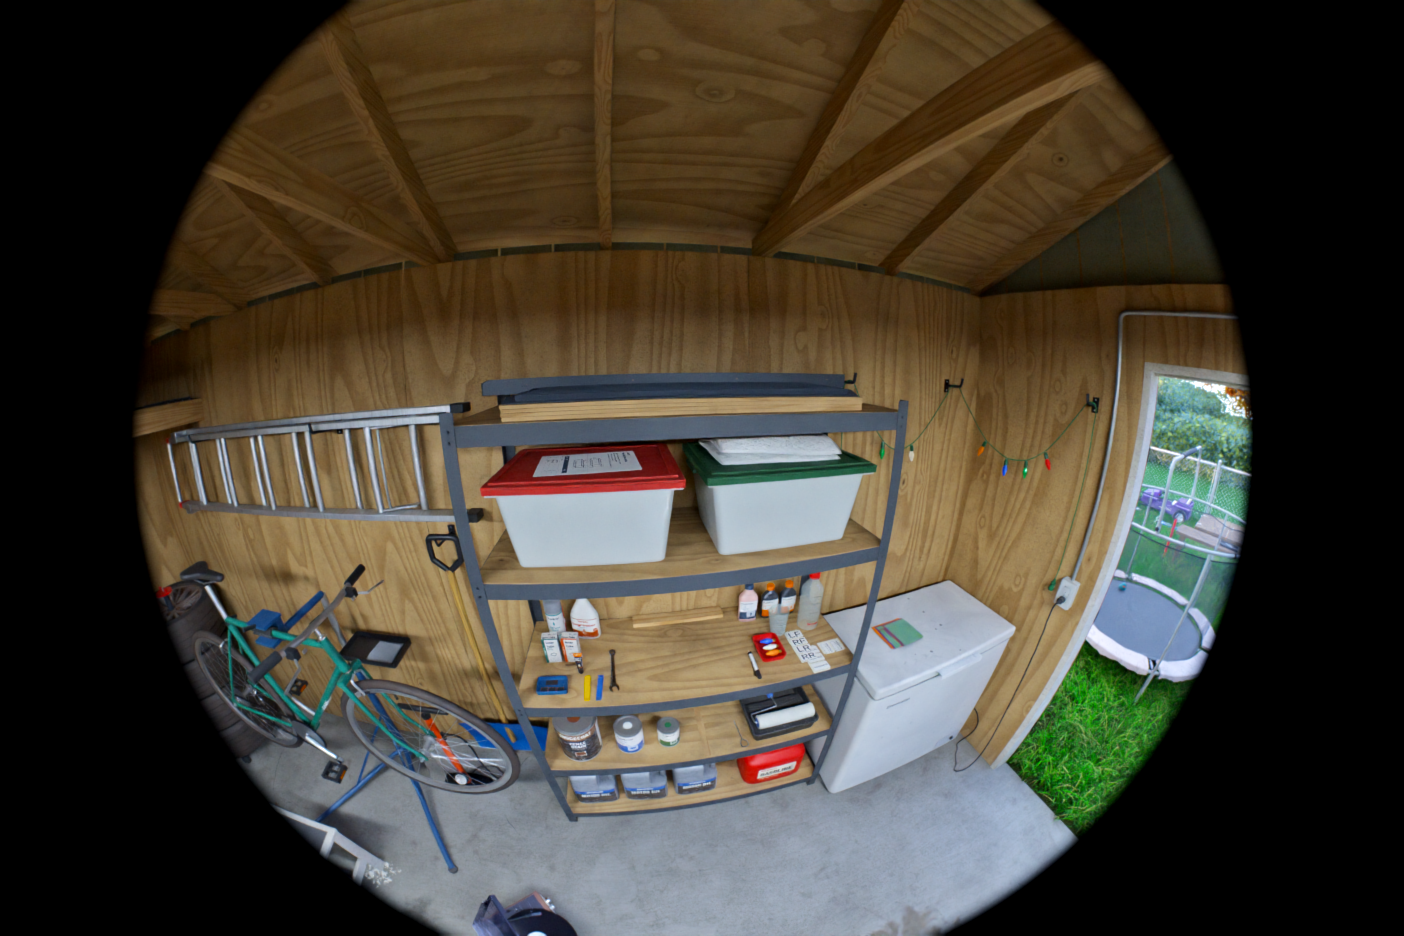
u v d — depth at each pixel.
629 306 1.173
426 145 0.677
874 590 1.028
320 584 1.125
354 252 0.965
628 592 0.875
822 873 0.820
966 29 0.399
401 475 1.131
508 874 0.762
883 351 1.373
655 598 1.409
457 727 1.393
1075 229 0.895
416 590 1.222
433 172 0.773
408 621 1.239
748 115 0.760
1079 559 0.935
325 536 1.099
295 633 1.128
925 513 1.591
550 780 0.995
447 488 1.176
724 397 0.859
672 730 1.128
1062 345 1.024
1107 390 0.847
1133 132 0.427
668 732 1.119
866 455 1.452
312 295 0.918
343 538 1.119
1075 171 0.693
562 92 0.640
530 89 0.612
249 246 0.686
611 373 1.208
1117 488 0.812
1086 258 0.884
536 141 0.772
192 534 0.889
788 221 0.963
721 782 1.271
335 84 0.387
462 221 1.001
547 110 0.683
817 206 0.798
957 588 1.522
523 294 1.100
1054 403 1.091
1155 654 1.029
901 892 0.643
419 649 1.273
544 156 0.829
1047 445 1.134
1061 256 0.998
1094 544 0.889
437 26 0.376
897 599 1.518
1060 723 1.144
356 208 0.576
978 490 1.519
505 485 0.812
